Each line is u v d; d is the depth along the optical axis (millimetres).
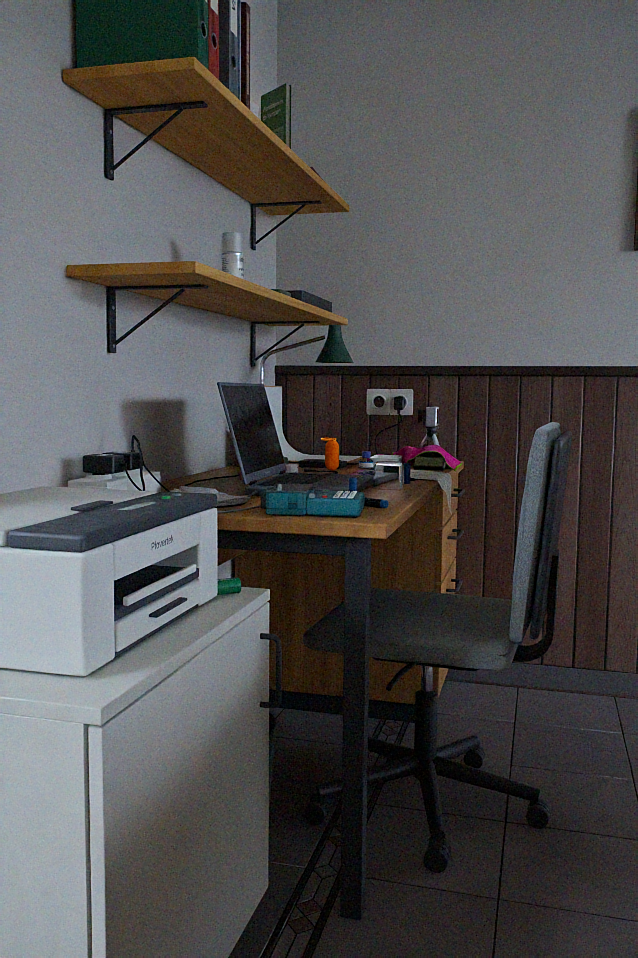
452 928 1520
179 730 1111
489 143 2652
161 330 2035
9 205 1448
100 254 1746
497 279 2685
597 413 2641
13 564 1000
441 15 2652
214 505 1363
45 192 1549
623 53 2529
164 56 1563
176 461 2145
